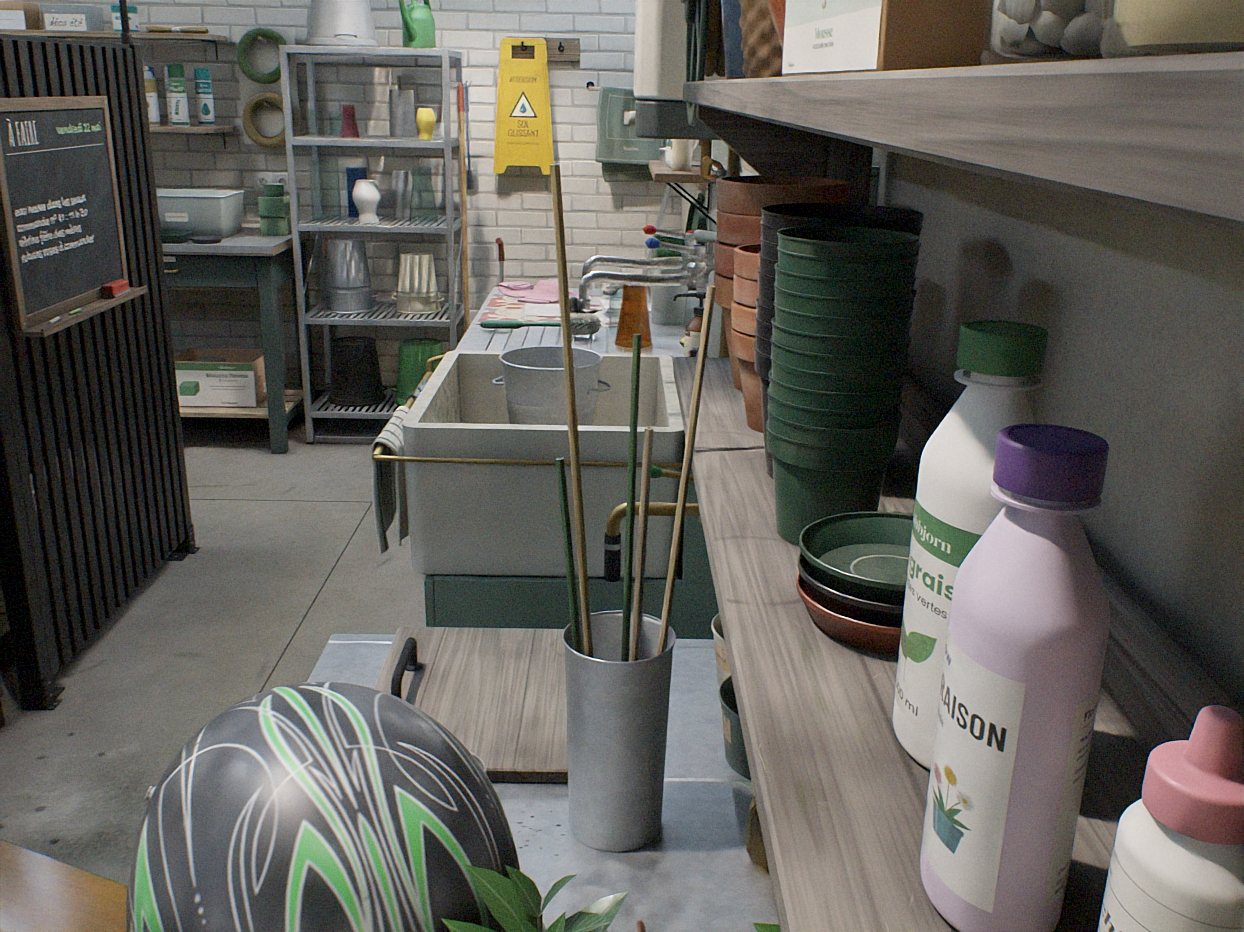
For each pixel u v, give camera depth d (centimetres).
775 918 95.2
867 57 45.2
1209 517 56.2
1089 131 16.8
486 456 215.0
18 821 243.9
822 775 51.9
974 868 40.8
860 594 62.4
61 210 287.0
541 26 488.1
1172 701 52.3
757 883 99.3
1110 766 53.0
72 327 297.6
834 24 50.5
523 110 491.9
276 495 437.8
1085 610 37.6
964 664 39.9
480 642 137.4
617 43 490.4
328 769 69.8
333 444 500.4
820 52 53.2
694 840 104.8
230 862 66.0
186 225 470.0
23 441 273.8
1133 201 15.5
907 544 70.2
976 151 22.1
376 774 70.4
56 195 284.3
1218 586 55.3
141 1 484.0
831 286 70.5
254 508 424.1
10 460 267.5
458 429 213.2
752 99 58.9
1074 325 73.1
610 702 97.7
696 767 116.1
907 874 45.4
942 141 24.4
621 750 99.3
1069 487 37.4
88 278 302.3
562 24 487.9
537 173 507.3
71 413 297.9
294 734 71.8
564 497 98.2
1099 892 44.6
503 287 357.4
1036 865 40.0
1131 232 65.3
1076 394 72.6
